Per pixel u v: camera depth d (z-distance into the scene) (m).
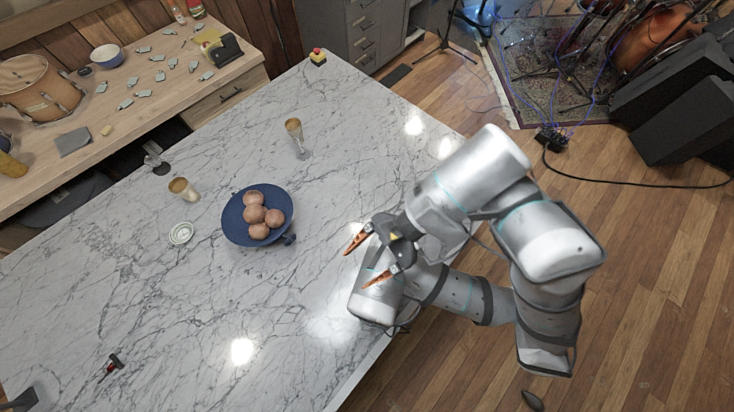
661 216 1.946
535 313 0.471
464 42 2.820
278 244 1.106
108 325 0.971
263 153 1.307
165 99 1.343
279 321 0.978
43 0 1.225
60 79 1.221
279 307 0.999
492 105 2.427
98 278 1.044
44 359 0.923
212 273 1.053
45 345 0.942
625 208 1.974
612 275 1.760
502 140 0.391
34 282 1.037
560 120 2.336
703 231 1.895
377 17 2.057
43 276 1.047
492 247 1.844
